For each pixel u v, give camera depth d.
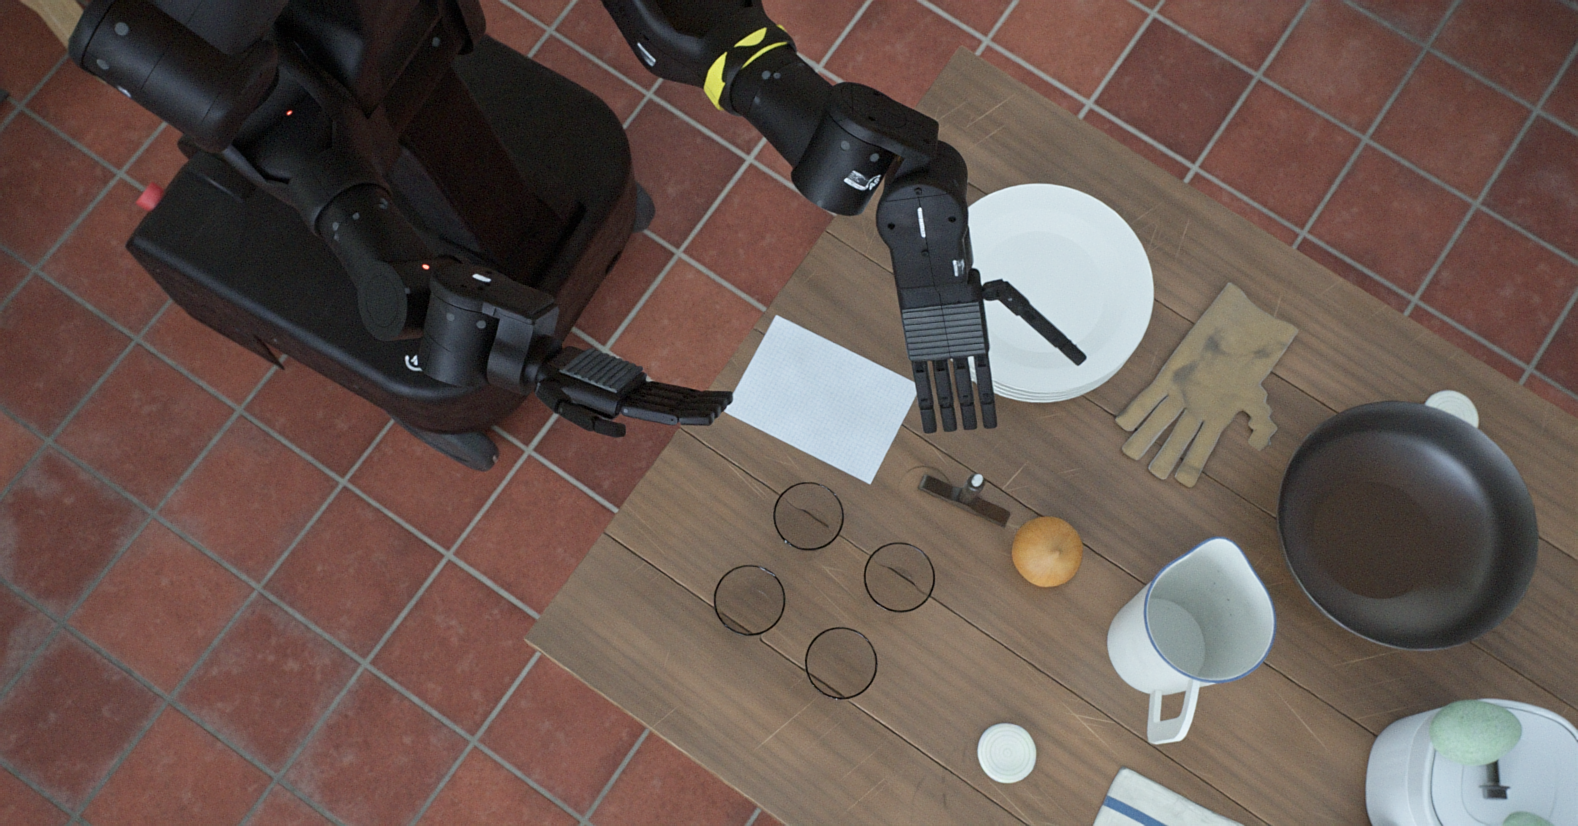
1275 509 1.819
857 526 1.807
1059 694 1.762
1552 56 2.800
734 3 1.583
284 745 2.473
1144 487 1.823
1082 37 2.800
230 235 2.282
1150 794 1.727
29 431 2.595
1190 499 1.820
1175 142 2.751
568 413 1.487
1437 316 2.677
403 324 1.596
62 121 2.733
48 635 2.513
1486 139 2.759
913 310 1.593
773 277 2.679
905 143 1.475
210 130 1.423
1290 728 1.756
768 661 1.767
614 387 1.532
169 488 2.574
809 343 1.862
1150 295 1.826
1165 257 1.895
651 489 1.815
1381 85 2.783
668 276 2.677
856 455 1.828
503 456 2.594
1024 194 1.856
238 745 2.473
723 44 1.551
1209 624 1.750
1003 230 1.856
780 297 1.876
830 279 1.883
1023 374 1.804
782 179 2.726
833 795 1.731
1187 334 1.871
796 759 1.740
